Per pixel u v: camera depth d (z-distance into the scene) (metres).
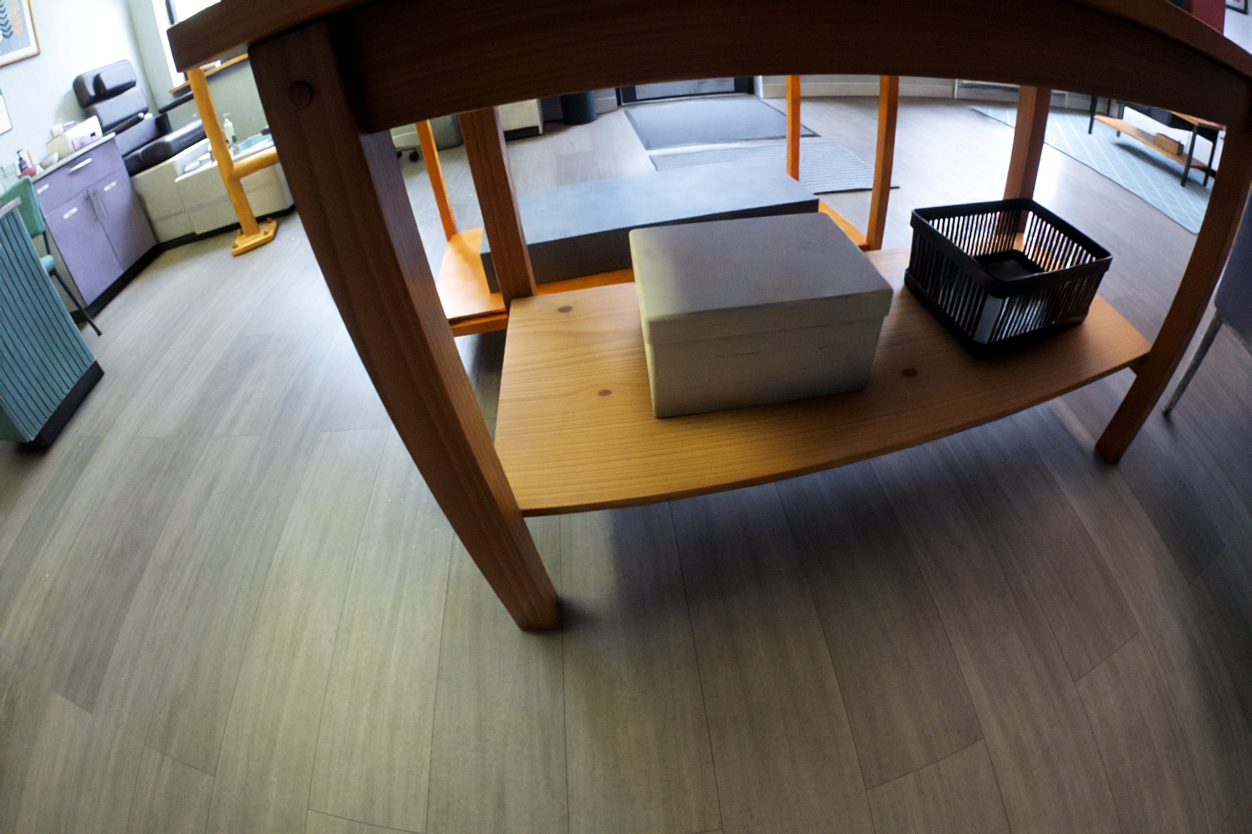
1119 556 0.440
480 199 0.807
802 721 0.452
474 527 0.463
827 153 2.003
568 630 0.624
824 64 0.255
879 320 0.542
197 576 0.703
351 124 0.251
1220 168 0.291
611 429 0.627
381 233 0.289
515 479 0.580
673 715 0.498
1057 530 0.536
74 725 0.367
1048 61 0.237
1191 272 0.384
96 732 0.376
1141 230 1.183
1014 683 0.380
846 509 0.706
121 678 0.487
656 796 0.407
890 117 0.886
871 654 0.501
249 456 0.975
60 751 0.306
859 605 0.568
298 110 0.243
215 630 0.612
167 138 2.151
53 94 1.707
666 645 0.585
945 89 2.887
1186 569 0.338
